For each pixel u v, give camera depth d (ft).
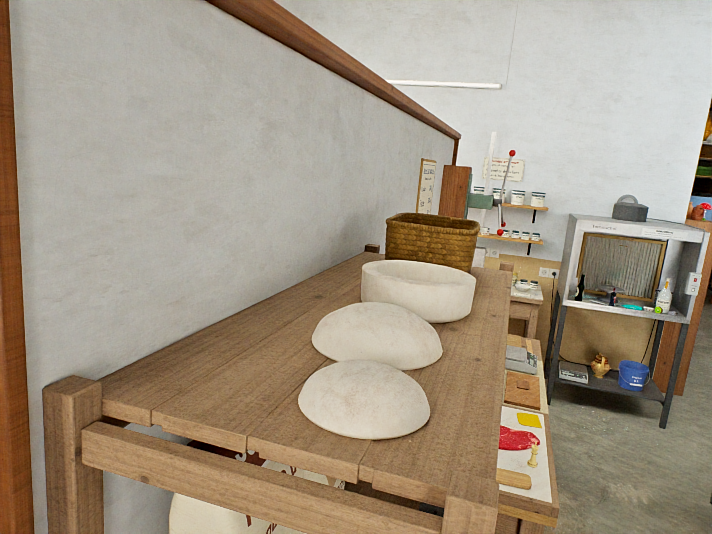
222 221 2.628
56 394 1.681
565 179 14.965
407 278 3.521
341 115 4.075
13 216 1.439
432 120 7.325
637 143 14.252
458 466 1.570
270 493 1.520
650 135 14.125
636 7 13.727
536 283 14.905
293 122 3.260
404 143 6.344
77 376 1.803
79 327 1.828
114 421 1.926
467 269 3.932
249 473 1.558
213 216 2.543
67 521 1.766
